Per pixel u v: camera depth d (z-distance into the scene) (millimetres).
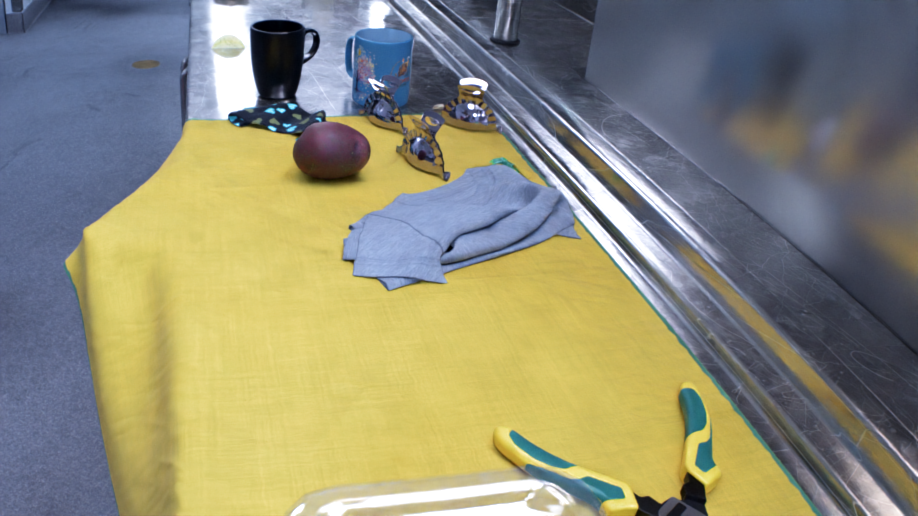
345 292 692
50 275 2228
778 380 571
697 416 536
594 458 520
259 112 1044
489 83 1187
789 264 672
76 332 1996
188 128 1014
